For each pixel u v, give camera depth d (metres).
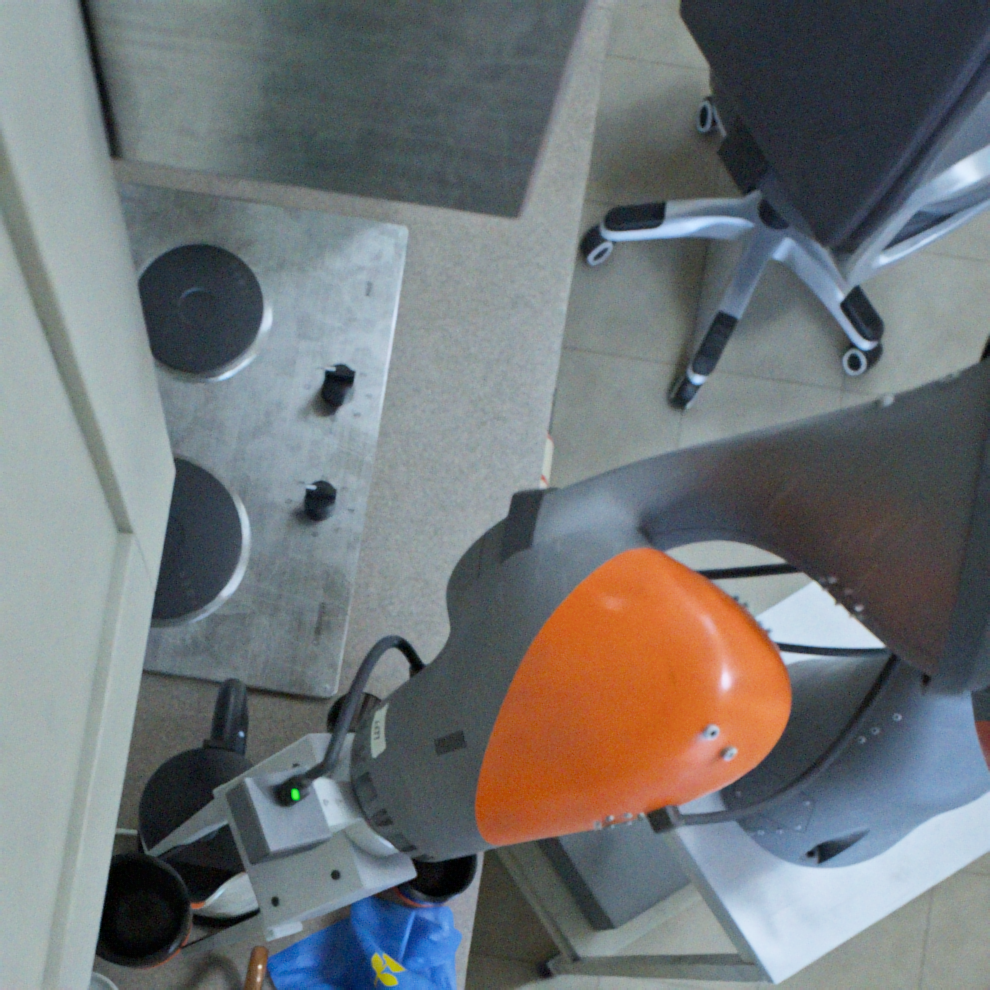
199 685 0.987
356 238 0.996
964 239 1.941
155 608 0.974
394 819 0.483
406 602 0.990
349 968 0.950
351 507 0.986
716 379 1.930
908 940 1.888
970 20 1.098
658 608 0.378
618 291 1.937
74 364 0.304
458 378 0.999
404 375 0.999
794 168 1.444
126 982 0.976
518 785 0.427
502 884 1.892
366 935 0.913
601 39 1.013
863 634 1.035
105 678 0.421
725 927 1.055
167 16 0.258
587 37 1.013
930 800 0.838
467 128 0.278
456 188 0.299
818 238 1.476
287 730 0.985
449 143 0.284
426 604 0.990
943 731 0.799
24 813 0.349
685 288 1.937
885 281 1.937
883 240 1.447
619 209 1.848
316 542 0.984
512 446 0.996
